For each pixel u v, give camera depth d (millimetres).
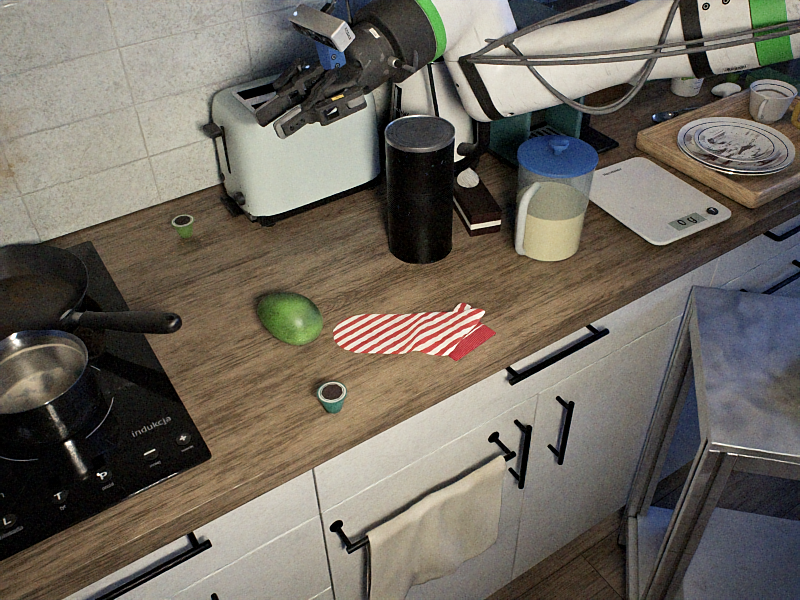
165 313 938
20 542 782
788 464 1012
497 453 1228
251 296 1087
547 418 1259
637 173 1285
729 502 1837
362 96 847
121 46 1101
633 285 1088
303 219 1235
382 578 1121
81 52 1074
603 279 1097
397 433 1030
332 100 841
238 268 1139
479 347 995
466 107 1022
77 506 815
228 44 1189
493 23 932
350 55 868
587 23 919
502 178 1318
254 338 1019
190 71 1179
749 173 1269
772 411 1054
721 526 1508
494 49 947
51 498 821
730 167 1280
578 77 929
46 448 877
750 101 1425
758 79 1530
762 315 1207
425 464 1118
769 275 1451
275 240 1192
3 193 1122
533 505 1428
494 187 1296
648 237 1143
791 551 1462
